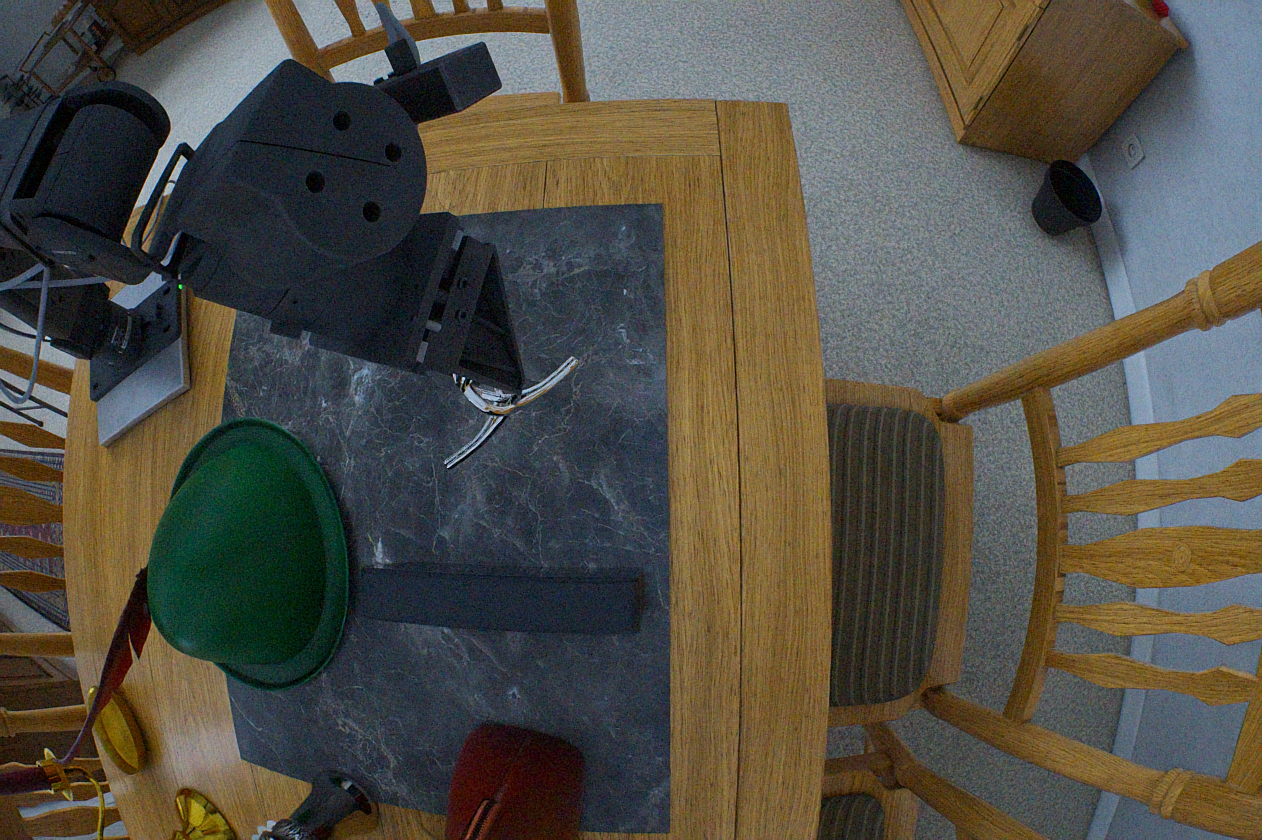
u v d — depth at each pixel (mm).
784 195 477
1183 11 533
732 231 471
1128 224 1102
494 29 702
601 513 434
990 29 969
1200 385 884
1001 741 494
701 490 436
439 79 208
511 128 499
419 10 657
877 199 1290
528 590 337
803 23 1406
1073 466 1159
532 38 1418
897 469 699
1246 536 253
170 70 1570
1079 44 803
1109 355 431
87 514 448
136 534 442
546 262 470
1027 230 1270
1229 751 517
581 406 448
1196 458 901
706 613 420
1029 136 1210
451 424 449
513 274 470
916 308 1238
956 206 1284
